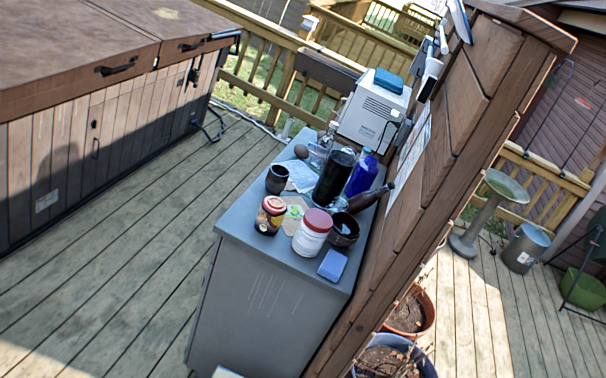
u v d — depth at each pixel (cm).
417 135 153.0
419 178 105.8
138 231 196.3
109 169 201.5
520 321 273.0
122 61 167.8
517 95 77.7
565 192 385.4
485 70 88.8
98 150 178.4
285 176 135.5
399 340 151.8
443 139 99.3
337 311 117.0
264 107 483.2
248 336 128.0
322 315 118.6
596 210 346.4
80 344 132.3
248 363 133.5
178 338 156.3
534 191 453.8
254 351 130.4
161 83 220.9
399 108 199.7
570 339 274.9
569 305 317.7
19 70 119.5
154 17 219.0
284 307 120.0
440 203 87.7
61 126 149.2
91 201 195.7
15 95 114.6
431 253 92.2
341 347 107.4
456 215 88.1
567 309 301.6
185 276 187.9
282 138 360.6
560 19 514.6
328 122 203.9
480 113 80.0
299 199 141.7
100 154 187.3
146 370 137.0
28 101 121.1
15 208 139.2
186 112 272.3
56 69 130.5
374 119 203.5
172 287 178.0
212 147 299.3
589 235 323.0
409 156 144.6
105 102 174.7
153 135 238.3
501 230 471.7
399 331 164.4
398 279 96.1
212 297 124.2
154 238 198.2
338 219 133.8
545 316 290.7
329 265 115.4
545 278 343.2
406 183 123.1
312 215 116.9
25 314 131.6
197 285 186.7
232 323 127.0
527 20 71.9
